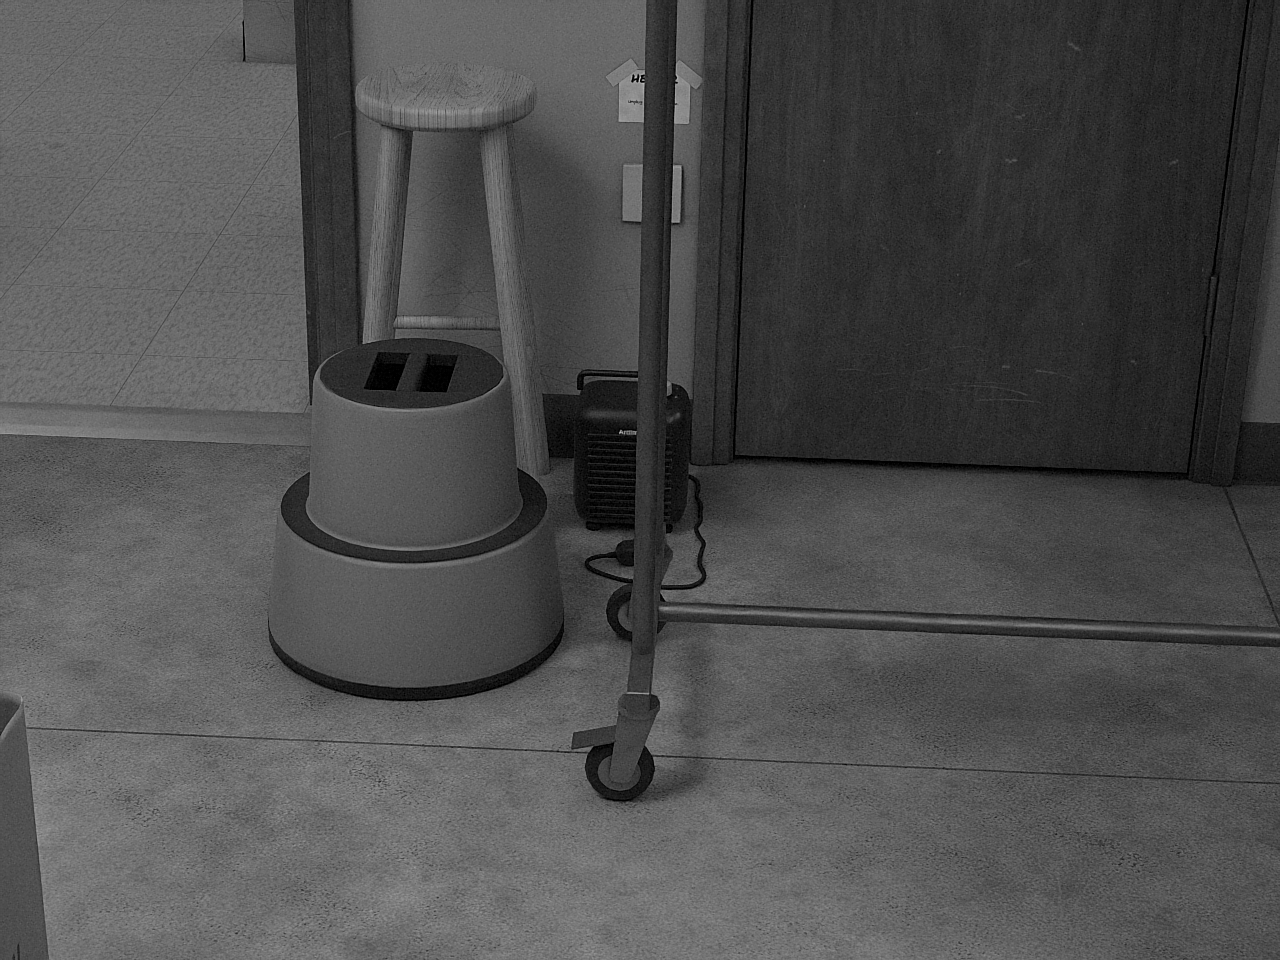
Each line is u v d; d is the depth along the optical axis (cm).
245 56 563.9
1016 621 284.5
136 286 424.7
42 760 280.9
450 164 344.1
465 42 336.6
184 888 258.0
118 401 377.8
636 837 268.6
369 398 288.9
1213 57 332.0
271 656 304.5
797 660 306.3
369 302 322.0
